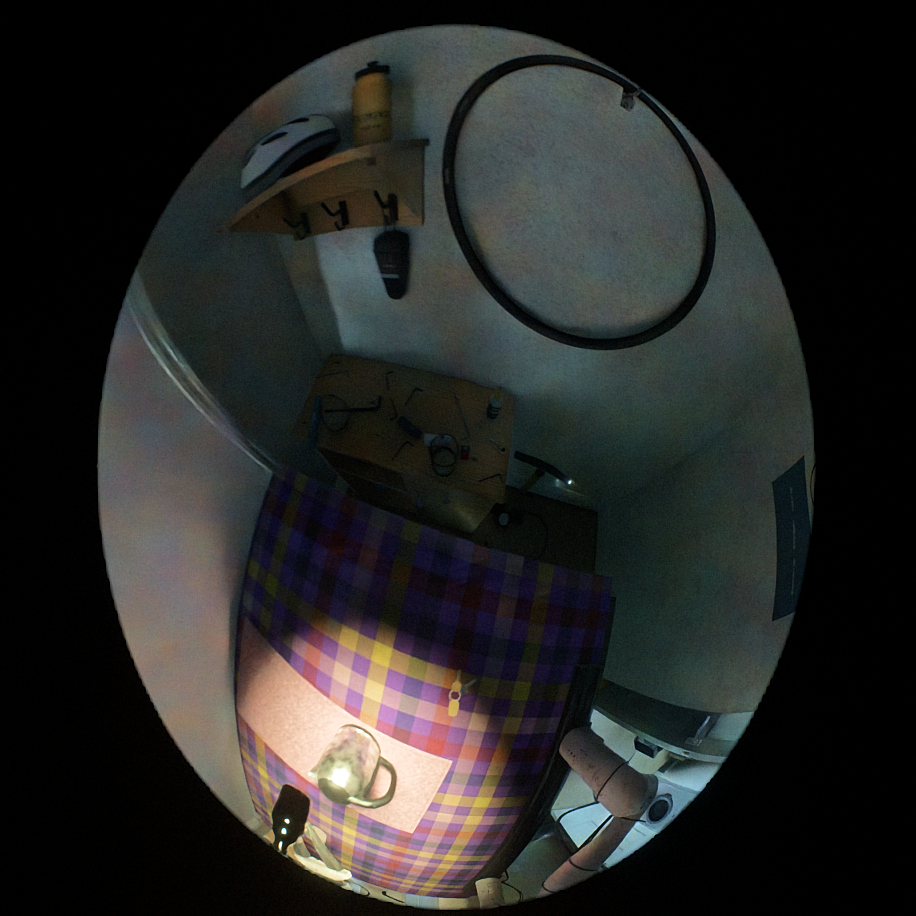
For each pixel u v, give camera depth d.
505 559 0.547
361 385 0.784
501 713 0.414
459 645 0.473
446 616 0.494
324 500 0.557
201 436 0.274
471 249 0.426
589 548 1.405
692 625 0.456
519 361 0.702
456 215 0.349
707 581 0.450
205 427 0.283
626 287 0.371
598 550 1.375
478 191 0.319
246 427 0.537
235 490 0.412
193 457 0.255
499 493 0.690
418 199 0.326
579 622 0.498
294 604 0.457
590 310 0.471
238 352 0.427
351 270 0.529
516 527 1.426
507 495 1.491
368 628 0.467
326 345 0.825
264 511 0.525
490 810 0.279
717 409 0.436
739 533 0.324
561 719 0.395
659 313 0.367
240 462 0.422
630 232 0.261
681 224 0.155
